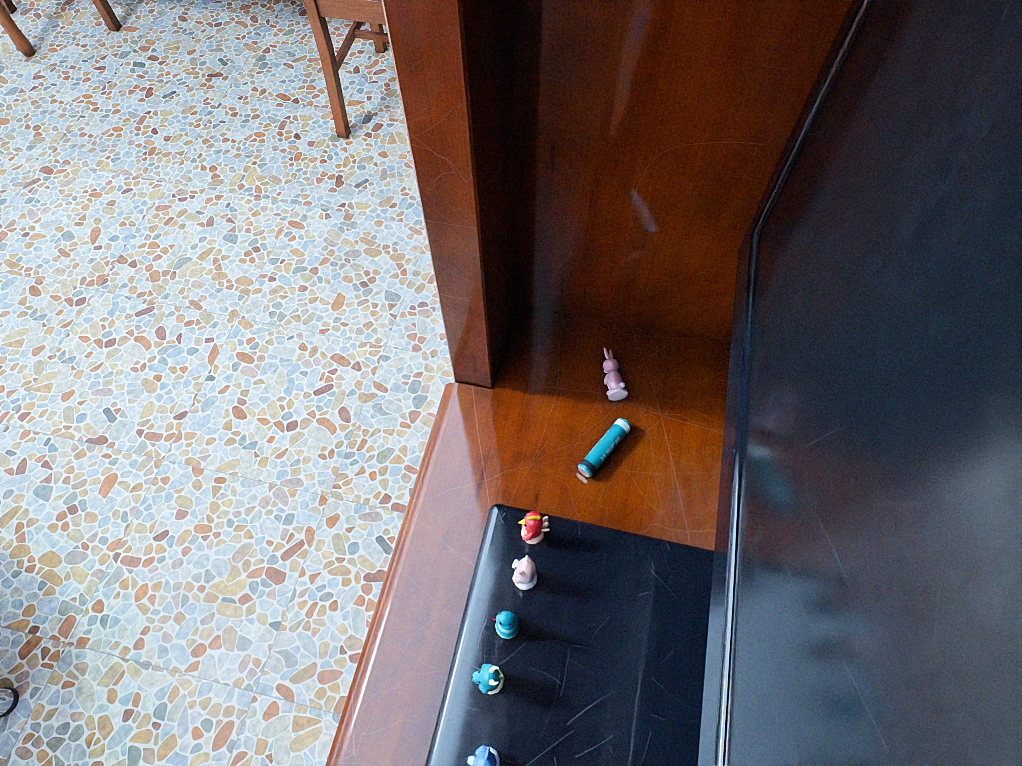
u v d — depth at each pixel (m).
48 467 1.496
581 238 0.382
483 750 0.296
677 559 0.351
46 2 2.357
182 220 1.851
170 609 1.341
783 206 0.281
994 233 0.120
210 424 1.542
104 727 1.240
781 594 0.192
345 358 1.625
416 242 1.802
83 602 1.351
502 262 0.367
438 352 1.630
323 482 1.469
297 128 2.028
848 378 0.174
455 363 0.405
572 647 0.330
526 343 0.440
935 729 0.109
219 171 1.942
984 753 0.097
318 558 1.387
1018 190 0.116
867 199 0.186
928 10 0.170
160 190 1.908
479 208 0.281
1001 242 0.118
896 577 0.131
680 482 0.391
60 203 1.888
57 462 1.501
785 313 0.245
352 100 2.087
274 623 1.325
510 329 0.445
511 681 0.323
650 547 0.354
